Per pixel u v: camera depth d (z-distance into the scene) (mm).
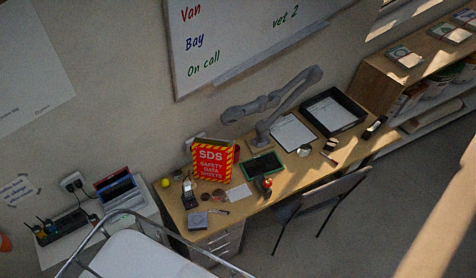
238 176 1706
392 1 1565
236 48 1286
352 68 1703
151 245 1235
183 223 1686
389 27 1560
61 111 1227
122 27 1048
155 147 1621
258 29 1250
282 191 1586
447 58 1511
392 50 1607
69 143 1377
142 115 1405
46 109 1193
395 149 2222
